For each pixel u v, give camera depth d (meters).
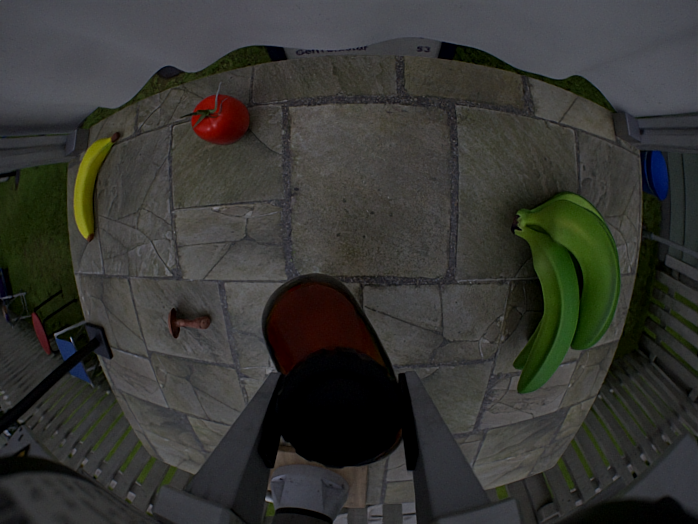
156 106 0.270
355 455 0.061
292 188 0.291
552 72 0.222
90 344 0.328
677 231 0.769
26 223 1.219
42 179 1.089
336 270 0.309
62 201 1.137
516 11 0.138
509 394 0.341
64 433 0.576
